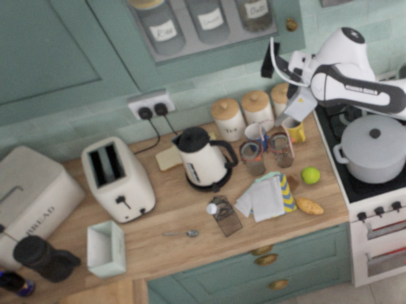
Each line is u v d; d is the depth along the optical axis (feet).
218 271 5.867
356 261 6.789
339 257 6.647
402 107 3.212
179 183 5.798
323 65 3.495
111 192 5.060
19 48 3.583
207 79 5.692
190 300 6.340
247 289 6.613
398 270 7.659
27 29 3.480
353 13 5.529
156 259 5.244
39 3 3.352
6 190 5.221
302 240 5.852
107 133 5.937
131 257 5.279
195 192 5.708
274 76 5.974
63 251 4.846
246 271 6.172
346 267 7.043
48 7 3.394
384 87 3.222
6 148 5.646
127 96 5.545
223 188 5.713
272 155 5.941
